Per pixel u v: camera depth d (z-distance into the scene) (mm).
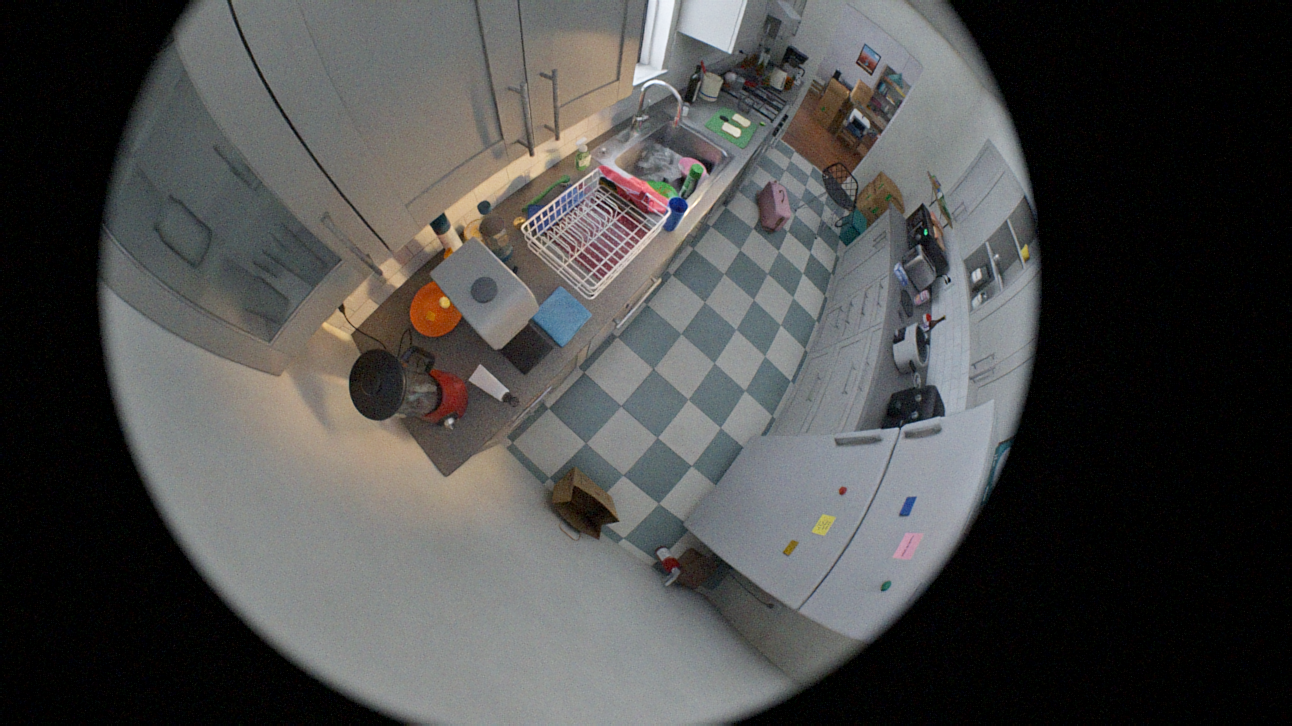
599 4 411
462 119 428
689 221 1102
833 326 1511
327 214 324
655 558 1204
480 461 1061
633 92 1253
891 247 1110
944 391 508
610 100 675
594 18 436
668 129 1438
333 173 303
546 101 528
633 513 1359
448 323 913
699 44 1310
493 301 520
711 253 2099
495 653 182
